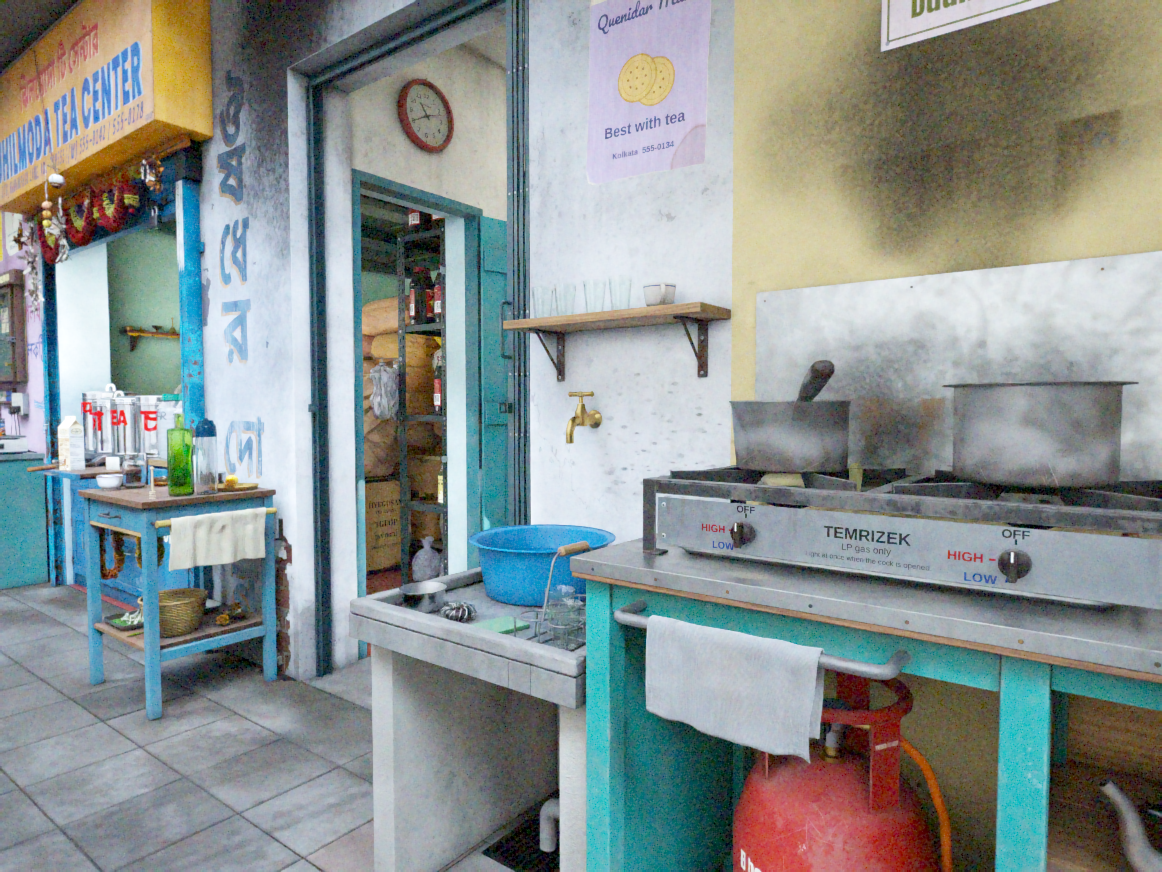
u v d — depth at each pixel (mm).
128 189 3111
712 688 876
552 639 1303
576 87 1808
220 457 3002
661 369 1688
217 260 2954
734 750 1495
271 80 2653
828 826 1028
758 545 992
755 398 1544
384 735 1493
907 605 815
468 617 1418
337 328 2785
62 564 4183
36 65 3499
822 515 936
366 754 2131
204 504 2486
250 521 2549
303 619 2701
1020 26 1230
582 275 1819
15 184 3771
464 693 1641
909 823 1043
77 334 4183
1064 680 730
